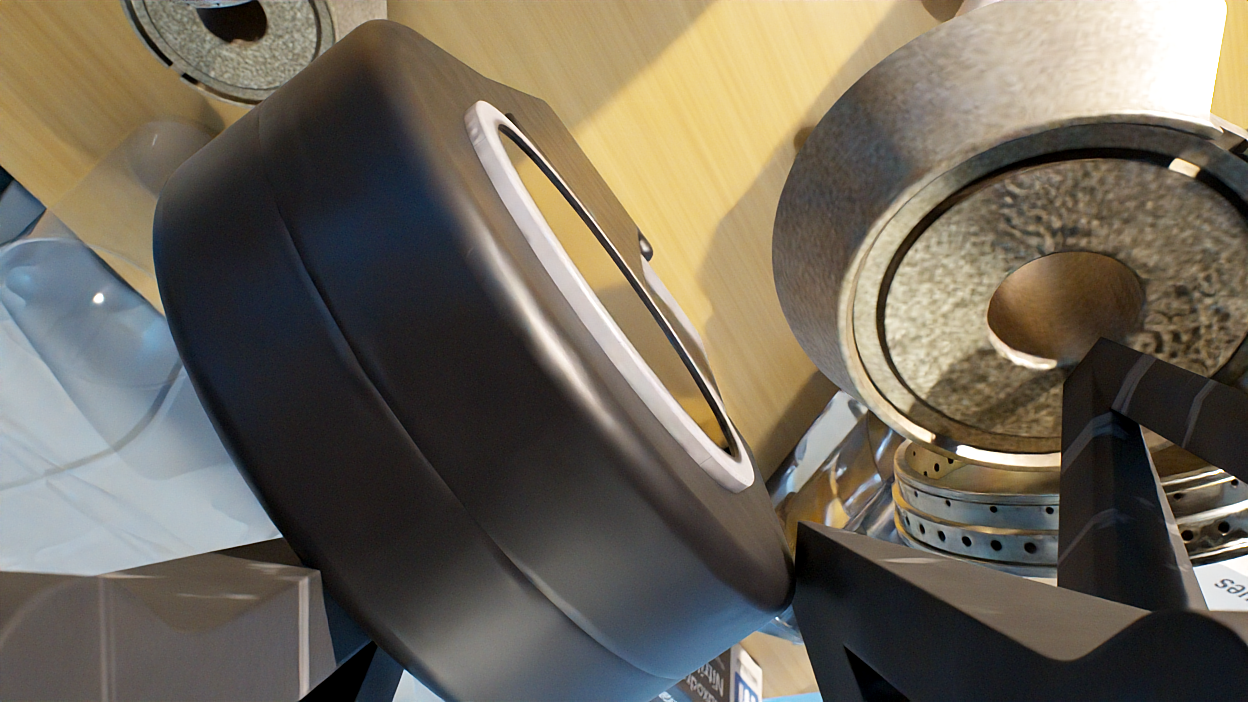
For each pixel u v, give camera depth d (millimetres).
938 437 196
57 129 444
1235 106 384
